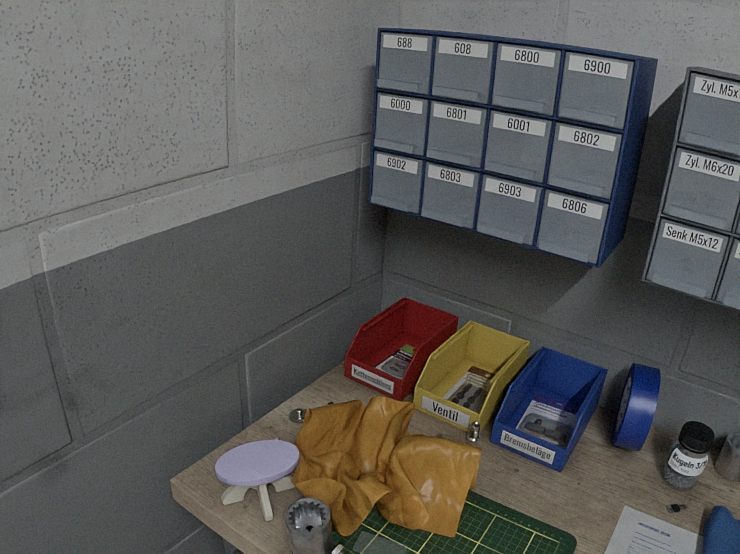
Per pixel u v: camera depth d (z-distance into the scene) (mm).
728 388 722
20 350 493
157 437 675
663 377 775
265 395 836
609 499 668
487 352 918
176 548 759
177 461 716
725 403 728
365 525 623
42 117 450
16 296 477
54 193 482
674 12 616
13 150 437
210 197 643
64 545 587
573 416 814
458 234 904
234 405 783
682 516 636
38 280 494
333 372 901
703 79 512
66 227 503
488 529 623
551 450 711
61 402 547
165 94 550
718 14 586
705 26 600
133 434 641
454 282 938
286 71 681
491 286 899
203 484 667
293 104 709
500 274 883
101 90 490
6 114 422
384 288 1029
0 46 398
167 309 637
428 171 738
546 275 837
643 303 762
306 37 690
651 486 687
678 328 741
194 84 576
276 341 822
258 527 614
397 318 980
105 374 587
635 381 712
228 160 650
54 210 487
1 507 507
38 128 450
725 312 695
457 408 781
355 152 847
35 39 421
